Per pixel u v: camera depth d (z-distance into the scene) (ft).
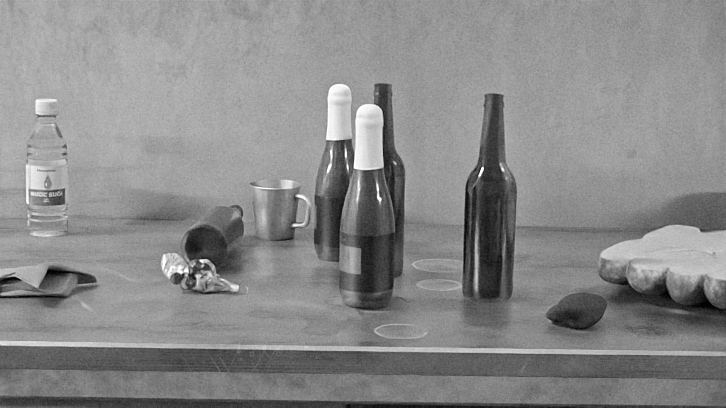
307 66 7.191
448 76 7.208
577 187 7.330
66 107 7.221
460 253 6.595
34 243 6.641
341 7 7.133
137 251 6.508
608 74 7.214
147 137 7.256
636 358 5.014
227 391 5.030
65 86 7.200
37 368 5.000
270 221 6.771
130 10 7.126
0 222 7.129
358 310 5.513
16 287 5.617
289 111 7.237
